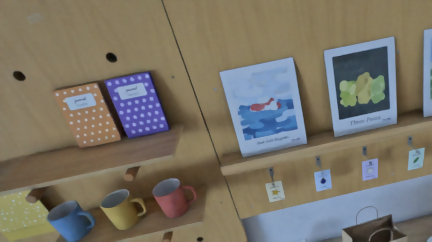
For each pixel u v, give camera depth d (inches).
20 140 32.72
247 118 34.67
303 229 50.91
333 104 35.47
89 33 28.43
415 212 53.39
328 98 36.21
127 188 38.23
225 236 45.64
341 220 51.30
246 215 44.07
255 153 36.52
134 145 31.48
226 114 35.11
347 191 44.89
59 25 27.69
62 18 27.44
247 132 35.33
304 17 30.86
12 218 36.21
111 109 32.58
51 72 29.66
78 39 28.54
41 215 36.66
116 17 28.10
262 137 35.84
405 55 34.92
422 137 41.80
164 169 37.65
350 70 34.16
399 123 37.61
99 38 28.79
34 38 27.90
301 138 36.59
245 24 30.28
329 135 37.78
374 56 33.92
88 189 37.36
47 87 30.33
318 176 39.81
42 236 39.99
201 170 38.64
